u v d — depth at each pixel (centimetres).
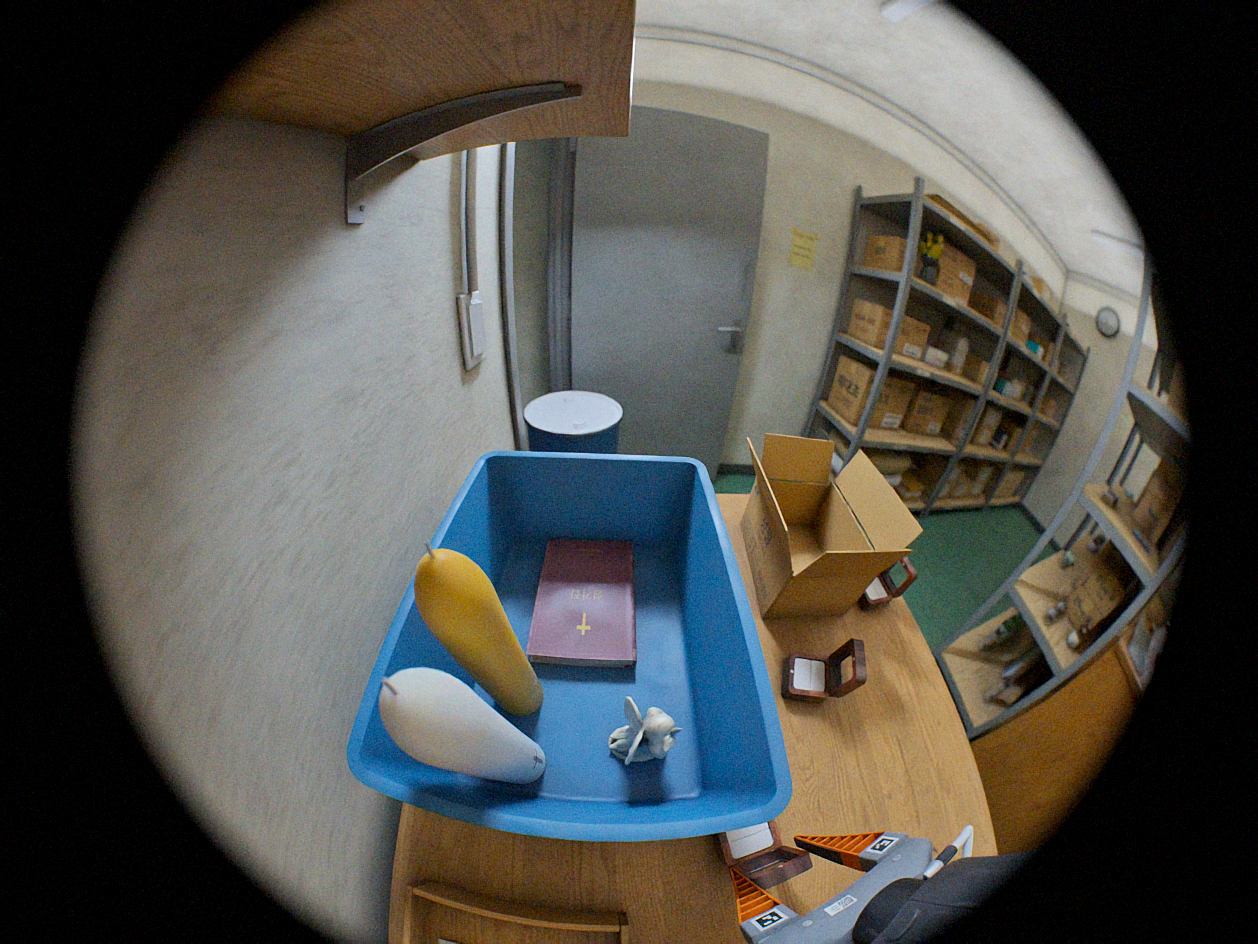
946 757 18.2
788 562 35.4
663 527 48.8
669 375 164.4
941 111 50.6
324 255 15.0
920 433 163.9
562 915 9.5
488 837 16.4
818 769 22.9
